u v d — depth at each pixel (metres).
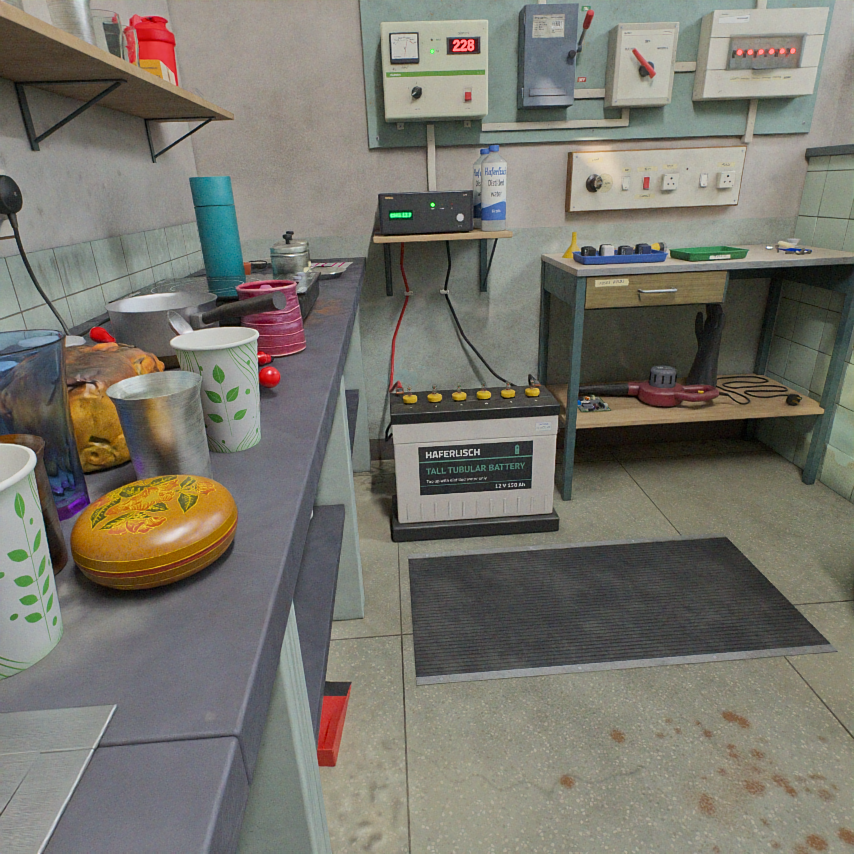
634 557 1.769
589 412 2.079
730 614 1.525
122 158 1.434
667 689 1.312
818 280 2.024
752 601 1.569
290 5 1.836
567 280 1.901
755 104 2.009
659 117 2.013
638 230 2.174
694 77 1.973
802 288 2.193
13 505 0.287
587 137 2.022
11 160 1.005
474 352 2.313
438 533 1.886
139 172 1.529
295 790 0.621
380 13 1.844
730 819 1.043
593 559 1.766
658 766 1.142
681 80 1.974
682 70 1.952
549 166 2.068
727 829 1.027
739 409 2.054
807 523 1.908
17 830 0.231
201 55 1.872
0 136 0.980
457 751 1.187
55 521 0.391
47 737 0.271
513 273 2.204
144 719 0.282
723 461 2.341
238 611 0.352
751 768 1.131
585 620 1.525
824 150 2.014
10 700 0.295
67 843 0.229
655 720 1.238
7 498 0.283
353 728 1.247
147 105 1.348
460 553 1.818
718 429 2.519
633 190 2.068
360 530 1.966
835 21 1.954
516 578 1.696
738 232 2.201
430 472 1.820
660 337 2.341
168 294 0.940
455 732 1.229
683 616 1.525
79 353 0.568
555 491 2.164
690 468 2.295
